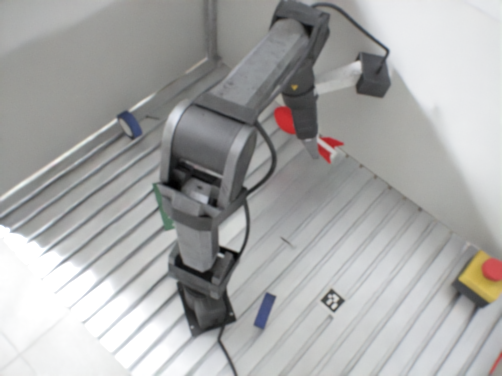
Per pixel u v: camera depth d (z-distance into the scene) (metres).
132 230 0.889
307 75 0.730
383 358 0.810
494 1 0.285
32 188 0.902
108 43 0.852
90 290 0.824
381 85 0.731
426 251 0.909
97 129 0.977
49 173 0.922
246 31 0.982
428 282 0.876
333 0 0.778
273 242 0.890
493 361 0.812
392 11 0.715
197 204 0.498
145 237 0.871
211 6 0.980
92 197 0.903
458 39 0.671
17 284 1.556
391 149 0.909
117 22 0.837
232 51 1.060
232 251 0.710
